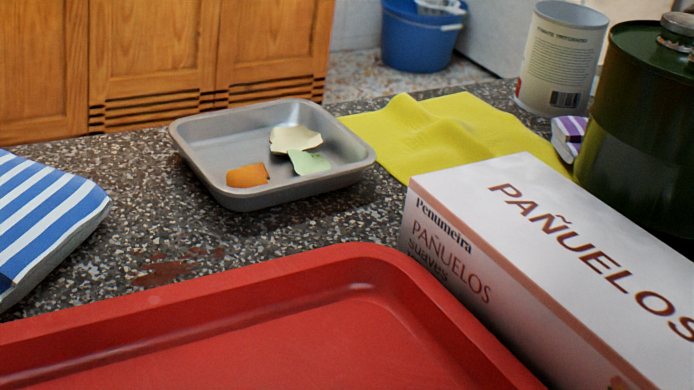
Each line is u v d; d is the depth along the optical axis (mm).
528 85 801
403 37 2987
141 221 588
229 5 2284
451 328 464
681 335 395
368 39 3269
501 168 550
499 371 428
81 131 2251
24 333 436
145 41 2228
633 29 564
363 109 788
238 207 597
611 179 525
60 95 2195
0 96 2123
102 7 2137
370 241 579
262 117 721
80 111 2227
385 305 507
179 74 2305
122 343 457
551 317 420
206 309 478
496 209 500
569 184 533
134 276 528
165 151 689
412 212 533
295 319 491
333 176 616
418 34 2959
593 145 544
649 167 500
